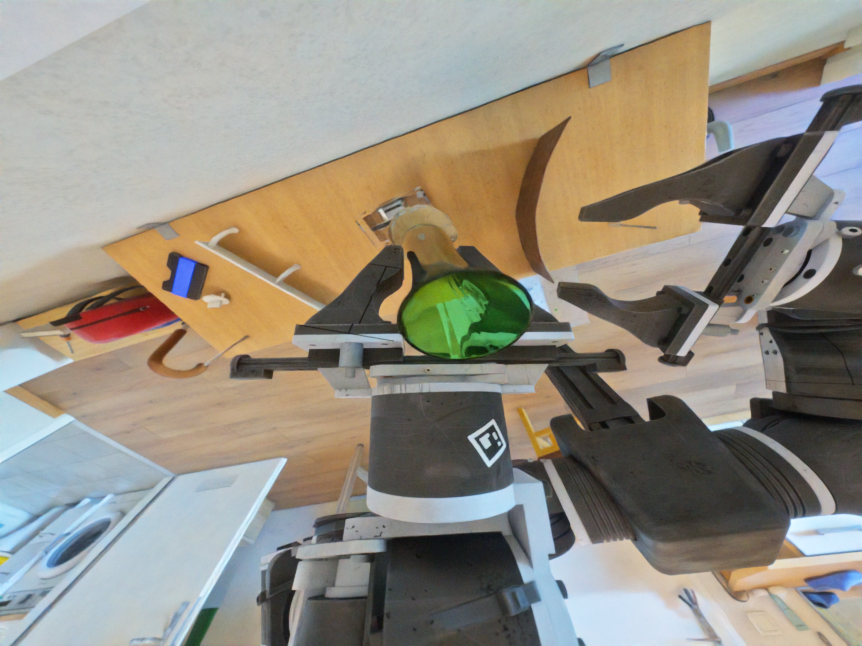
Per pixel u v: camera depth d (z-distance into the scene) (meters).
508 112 0.362
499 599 0.083
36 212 0.258
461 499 0.090
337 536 0.183
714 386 1.767
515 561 0.096
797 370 0.280
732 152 0.139
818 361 0.275
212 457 2.177
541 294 0.902
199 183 0.318
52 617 1.482
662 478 0.263
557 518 0.295
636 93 0.352
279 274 0.483
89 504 2.474
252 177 0.356
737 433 0.292
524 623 0.080
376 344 0.122
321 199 0.418
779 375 0.298
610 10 0.228
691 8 0.274
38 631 1.434
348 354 0.114
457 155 0.388
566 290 0.181
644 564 1.558
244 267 0.431
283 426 1.972
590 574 1.586
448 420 0.100
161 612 1.361
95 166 0.212
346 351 0.115
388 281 0.148
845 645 1.168
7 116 0.140
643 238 0.451
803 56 0.890
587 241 0.453
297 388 1.767
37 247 0.359
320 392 1.787
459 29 0.188
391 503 0.093
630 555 1.610
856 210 1.194
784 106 1.001
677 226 0.441
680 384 1.757
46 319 1.151
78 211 0.287
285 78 0.181
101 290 1.214
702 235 1.250
